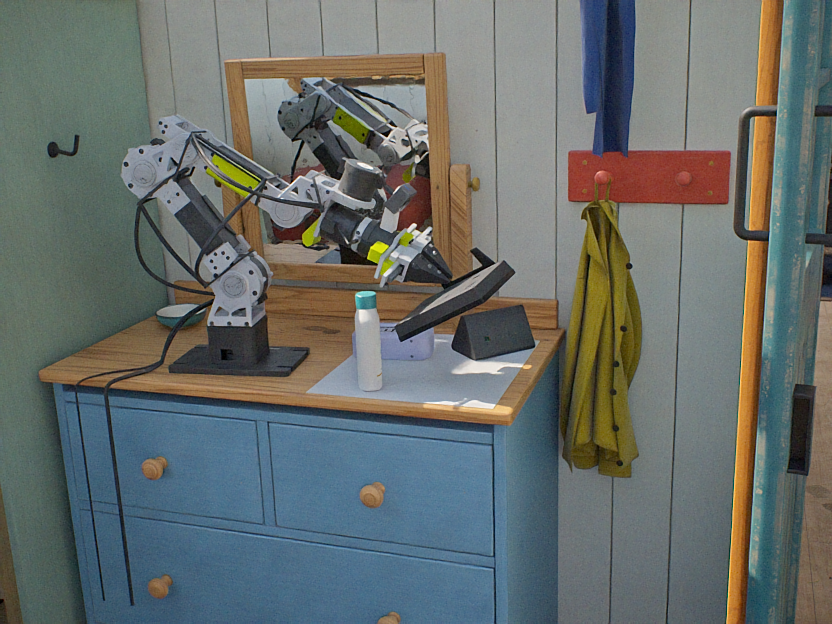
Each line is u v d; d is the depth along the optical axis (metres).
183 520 1.656
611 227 1.632
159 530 1.677
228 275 1.568
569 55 1.663
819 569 2.503
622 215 1.706
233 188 1.532
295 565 1.602
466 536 1.482
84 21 1.748
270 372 1.574
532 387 1.521
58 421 1.689
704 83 1.605
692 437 1.770
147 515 1.680
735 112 1.601
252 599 1.650
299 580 1.607
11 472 1.632
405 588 1.543
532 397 1.586
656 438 1.793
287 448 1.546
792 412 1.285
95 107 1.790
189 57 1.897
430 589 1.529
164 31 1.900
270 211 1.538
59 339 1.729
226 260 1.564
